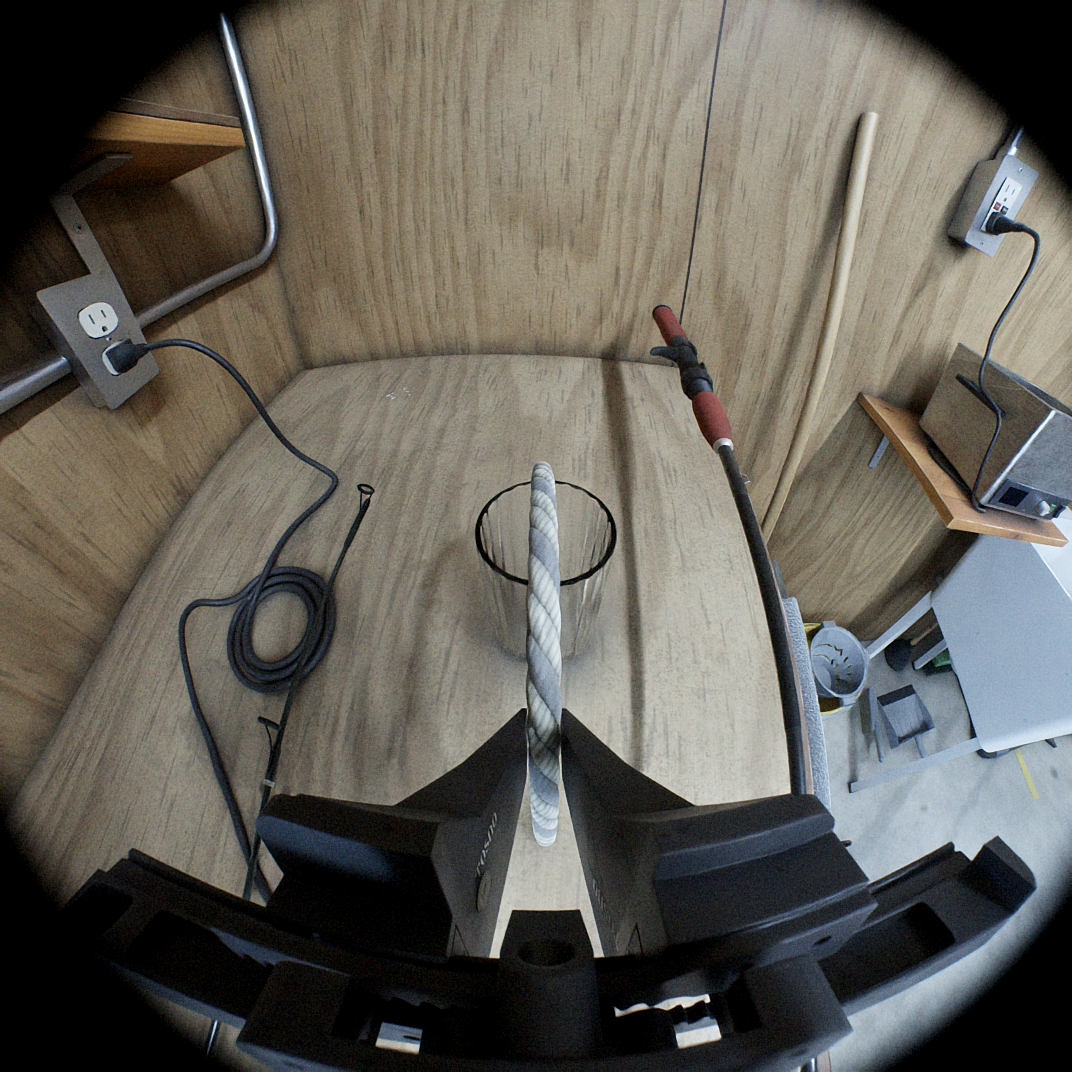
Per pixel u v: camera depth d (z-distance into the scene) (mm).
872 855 687
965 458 346
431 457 380
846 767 904
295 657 234
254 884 129
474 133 293
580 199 367
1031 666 372
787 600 339
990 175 183
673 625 270
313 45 180
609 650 257
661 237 398
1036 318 294
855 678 864
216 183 233
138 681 197
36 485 146
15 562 132
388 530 318
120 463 231
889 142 215
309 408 456
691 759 208
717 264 414
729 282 431
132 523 255
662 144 294
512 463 375
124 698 184
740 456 660
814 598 988
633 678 244
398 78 226
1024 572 413
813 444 615
